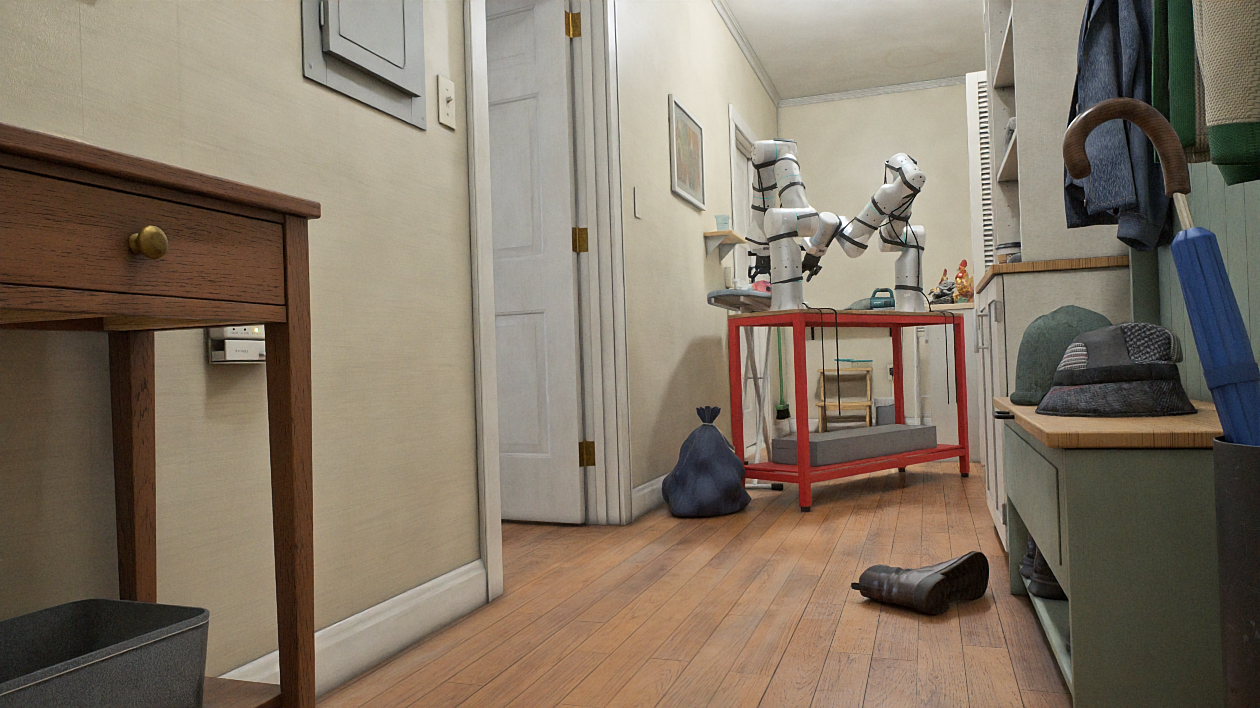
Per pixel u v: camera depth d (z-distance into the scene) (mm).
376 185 1772
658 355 3588
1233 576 835
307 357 1083
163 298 885
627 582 2265
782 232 3411
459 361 2061
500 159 3219
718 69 4868
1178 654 1087
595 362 3087
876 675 1544
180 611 1010
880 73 6206
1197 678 1080
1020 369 1713
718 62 4874
